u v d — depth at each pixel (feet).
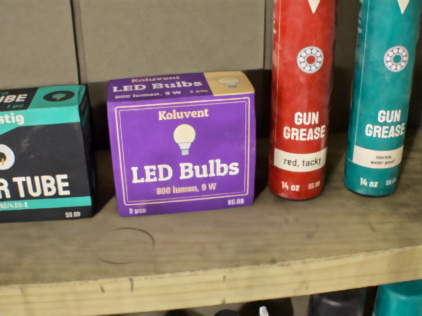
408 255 1.483
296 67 1.510
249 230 1.567
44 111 1.460
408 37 1.481
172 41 1.906
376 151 1.638
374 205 1.670
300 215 1.631
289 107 1.571
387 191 1.707
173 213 1.652
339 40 1.986
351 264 1.466
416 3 1.444
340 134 2.137
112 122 1.488
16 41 1.826
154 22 1.867
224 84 1.576
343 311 1.964
